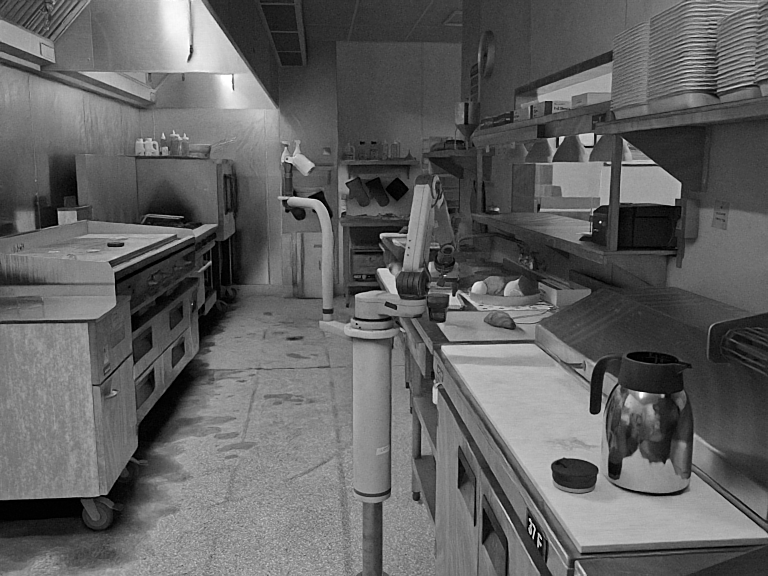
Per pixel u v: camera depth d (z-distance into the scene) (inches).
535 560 49.87
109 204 237.18
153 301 159.75
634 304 78.51
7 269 130.98
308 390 189.80
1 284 131.37
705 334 64.26
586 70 120.30
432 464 122.93
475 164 186.89
